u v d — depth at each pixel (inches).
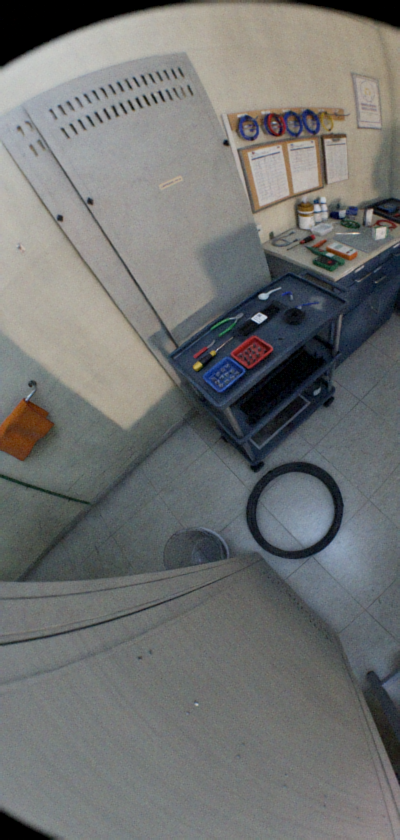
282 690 13.01
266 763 5.67
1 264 20.30
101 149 15.97
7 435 34.28
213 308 43.64
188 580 18.28
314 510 57.88
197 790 3.08
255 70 12.37
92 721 3.92
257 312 39.50
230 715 8.04
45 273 25.84
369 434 61.38
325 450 62.31
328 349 49.26
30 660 4.27
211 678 9.99
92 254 26.99
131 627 9.38
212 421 70.03
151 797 2.14
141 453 68.85
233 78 13.41
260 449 58.97
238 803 2.89
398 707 34.43
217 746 5.70
